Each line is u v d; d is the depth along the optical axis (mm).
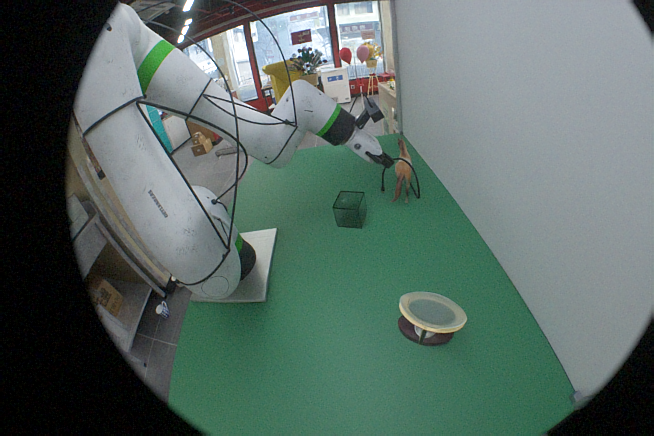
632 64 110
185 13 2913
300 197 779
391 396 258
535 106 296
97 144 110
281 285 474
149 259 977
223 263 277
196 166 3087
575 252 243
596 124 188
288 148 494
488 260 481
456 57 497
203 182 2562
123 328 565
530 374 233
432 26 565
